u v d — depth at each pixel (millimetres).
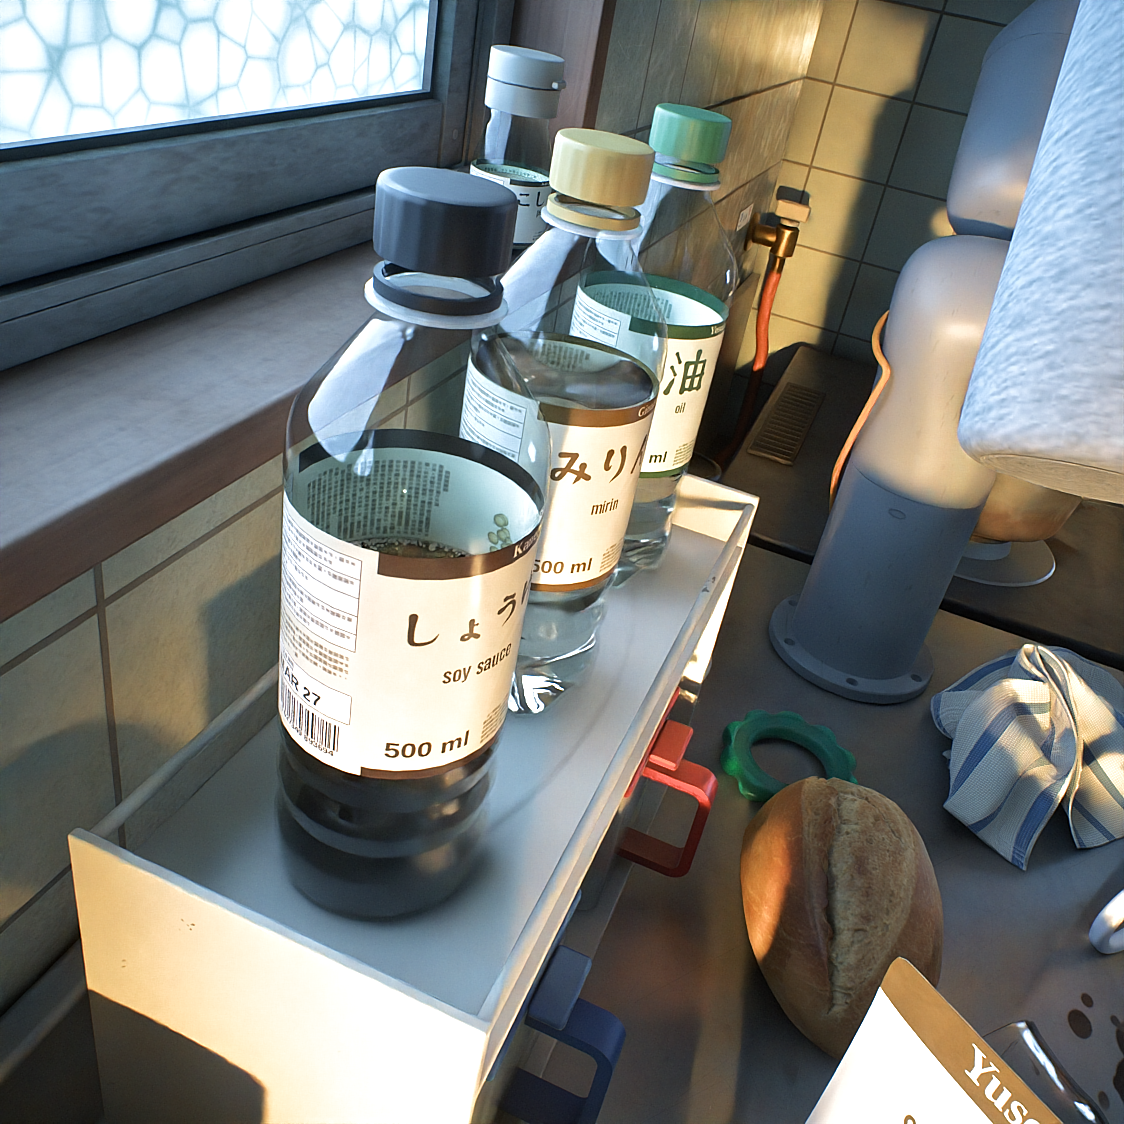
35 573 256
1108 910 536
